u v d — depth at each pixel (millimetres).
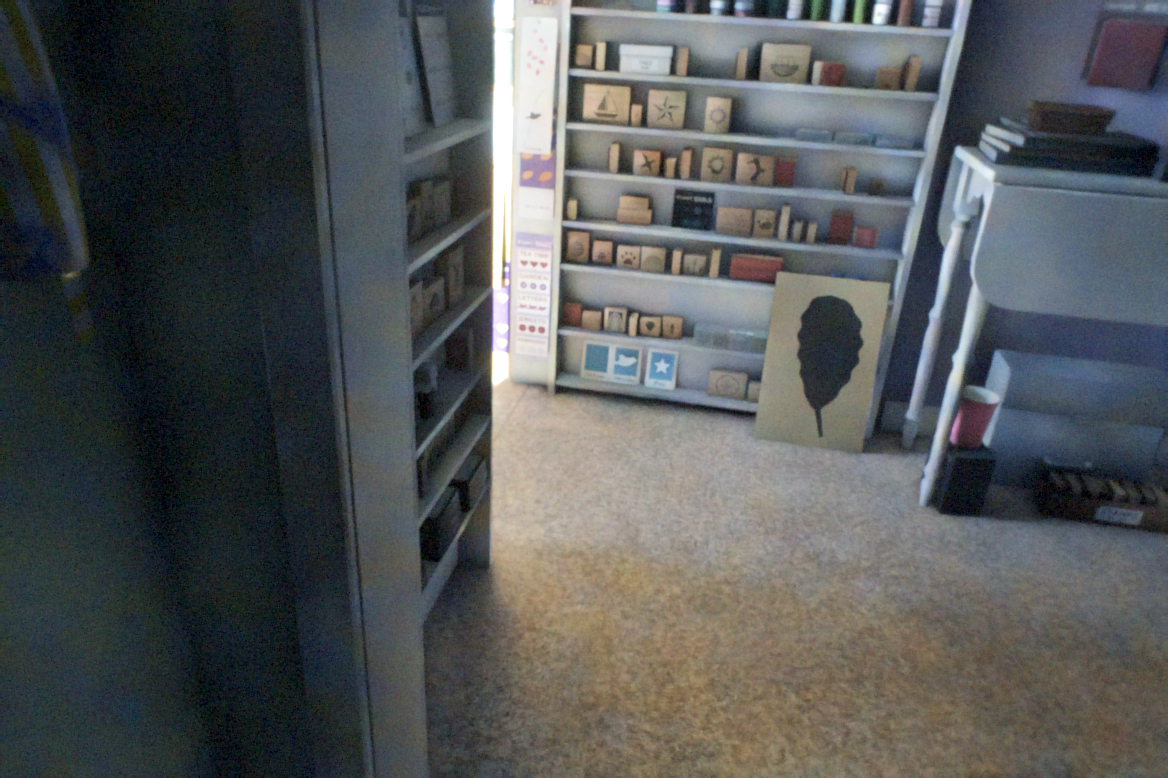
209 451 687
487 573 1576
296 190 559
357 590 711
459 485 1386
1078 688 1384
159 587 729
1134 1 1727
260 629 762
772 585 1589
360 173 611
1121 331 2004
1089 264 1559
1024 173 1552
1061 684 1390
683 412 2246
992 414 1782
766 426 2117
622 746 1226
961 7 1730
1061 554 1734
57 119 432
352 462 664
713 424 2191
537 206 2140
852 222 2015
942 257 2015
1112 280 1563
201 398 666
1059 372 1856
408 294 737
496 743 1219
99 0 547
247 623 762
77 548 625
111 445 647
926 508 1869
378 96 624
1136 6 1730
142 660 719
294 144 546
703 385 2270
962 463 1792
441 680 1325
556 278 2155
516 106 2048
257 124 546
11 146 420
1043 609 1567
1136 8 1732
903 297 2073
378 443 711
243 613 758
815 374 2072
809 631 1476
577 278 2214
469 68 1216
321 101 545
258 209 571
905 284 1985
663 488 1887
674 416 2221
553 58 1971
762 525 1773
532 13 1952
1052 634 1503
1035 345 2057
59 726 631
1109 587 1639
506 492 1837
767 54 1865
